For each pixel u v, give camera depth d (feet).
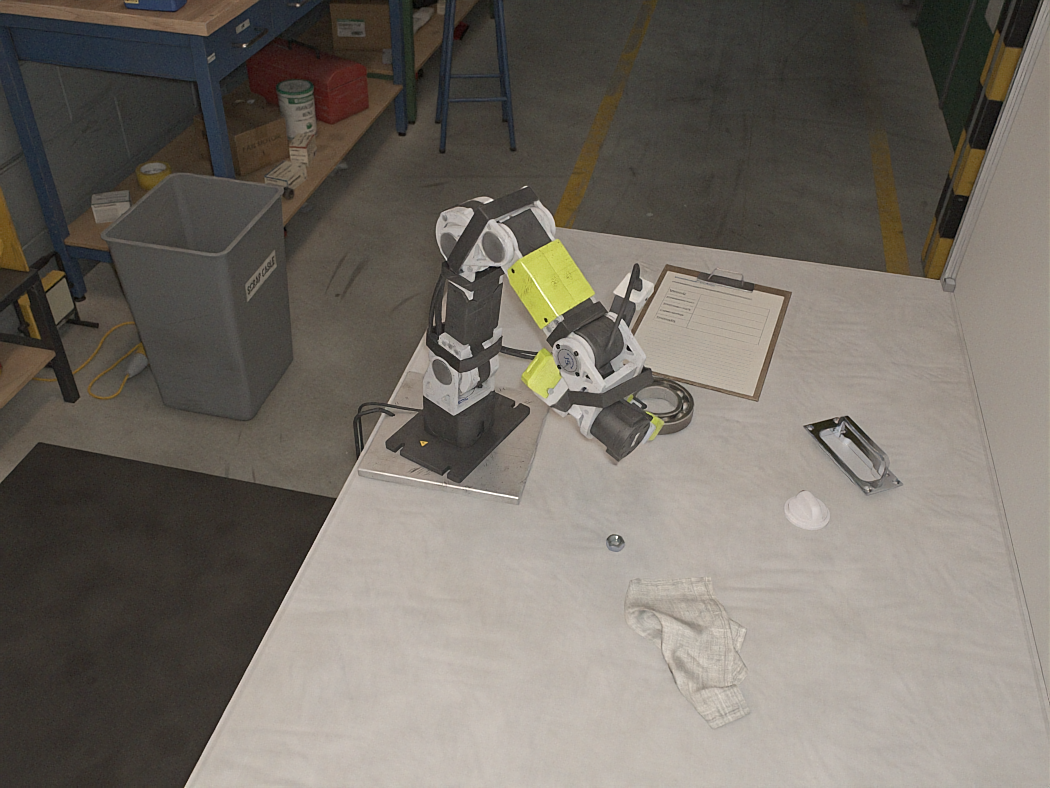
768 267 5.776
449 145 12.561
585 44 15.697
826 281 5.673
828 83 14.691
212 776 3.160
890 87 14.643
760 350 5.086
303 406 8.370
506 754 3.254
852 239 10.962
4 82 8.101
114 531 7.146
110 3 7.542
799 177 12.153
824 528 4.117
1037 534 3.832
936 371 5.016
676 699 3.441
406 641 3.598
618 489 4.262
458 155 12.338
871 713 3.421
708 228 11.056
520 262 3.454
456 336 3.955
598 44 15.717
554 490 4.245
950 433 4.631
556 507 4.164
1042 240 4.315
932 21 15.680
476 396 4.271
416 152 12.368
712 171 12.208
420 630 3.639
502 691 3.444
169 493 7.469
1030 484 3.988
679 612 3.686
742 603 3.788
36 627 6.463
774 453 4.480
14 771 5.665
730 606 3.774
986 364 4.809
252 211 8.079
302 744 3.259
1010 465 4.252
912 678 3.541
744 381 4.873
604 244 5.927
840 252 10.725
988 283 4.993
